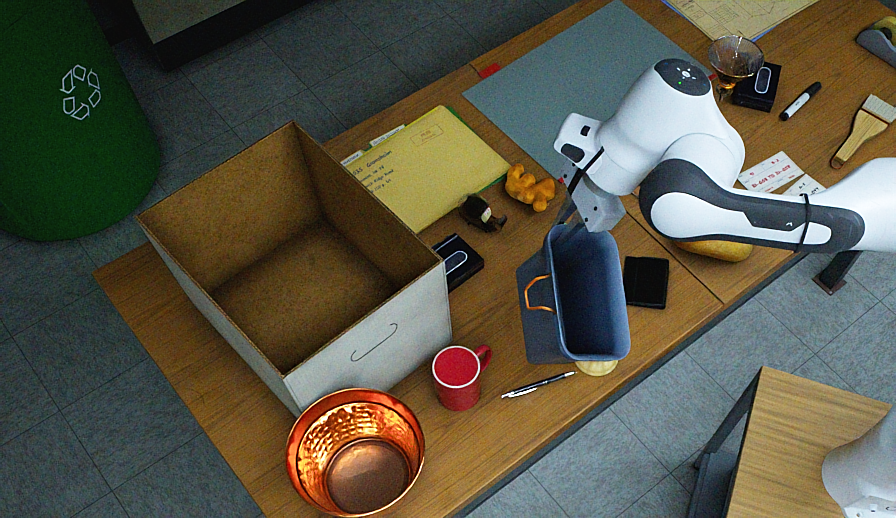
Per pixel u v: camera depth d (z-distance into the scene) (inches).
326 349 44.02
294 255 58.00
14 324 89.33
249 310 55.94
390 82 106.59
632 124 37.29
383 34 110.25
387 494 50.25
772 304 94.16
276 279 57.09
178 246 51.11
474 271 57.62
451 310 56.76
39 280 91.82
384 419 49.74
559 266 50.98
